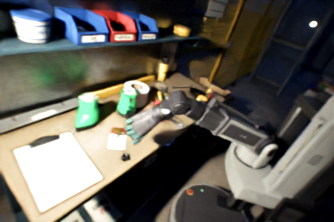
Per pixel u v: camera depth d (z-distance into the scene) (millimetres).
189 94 1521
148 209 1600
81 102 878
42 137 804
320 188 811
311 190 825
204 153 2182
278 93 4529
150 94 1368
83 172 737
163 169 1701
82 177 719
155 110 677
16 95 844
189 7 1511
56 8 769
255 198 889
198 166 2139
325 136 681
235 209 1499
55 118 941
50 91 960
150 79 1497
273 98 4468
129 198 1387
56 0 781
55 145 806
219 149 2469
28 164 707
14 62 775
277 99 4481
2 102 814
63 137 852
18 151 740
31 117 874
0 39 627
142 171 1606
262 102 4104
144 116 697
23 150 749
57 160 751
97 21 870
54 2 779
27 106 907
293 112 1049
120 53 1196
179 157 1799
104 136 926
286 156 823
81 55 994
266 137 905
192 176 2002
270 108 3949
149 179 1580
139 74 1449
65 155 779
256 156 955
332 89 2957
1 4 659
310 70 8217
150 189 1507
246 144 886
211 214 1429
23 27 645
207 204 1490
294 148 789
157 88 1452
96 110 925
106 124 999
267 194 866
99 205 1257
